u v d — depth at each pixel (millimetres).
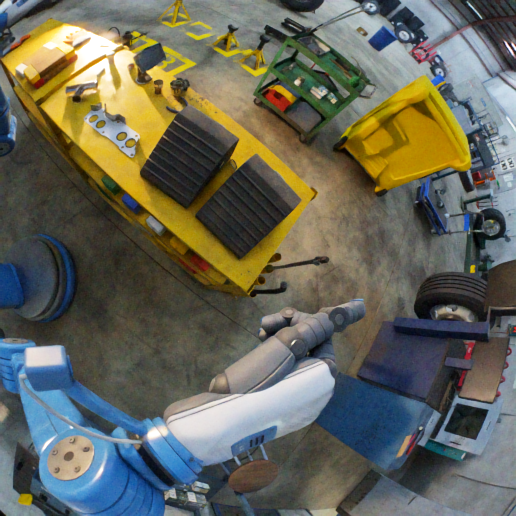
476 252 4378
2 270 651
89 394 83
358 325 2109
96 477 57
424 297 1805
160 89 630
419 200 2724
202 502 968
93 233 1281
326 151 2210
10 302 663
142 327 1358
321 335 180
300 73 1612
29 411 97
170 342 1422
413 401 1140
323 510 1703
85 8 1007
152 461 95
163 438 109
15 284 752
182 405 135
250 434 130
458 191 4231
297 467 1658
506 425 1408
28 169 1028
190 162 589
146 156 621
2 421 413
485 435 1366
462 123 2425
